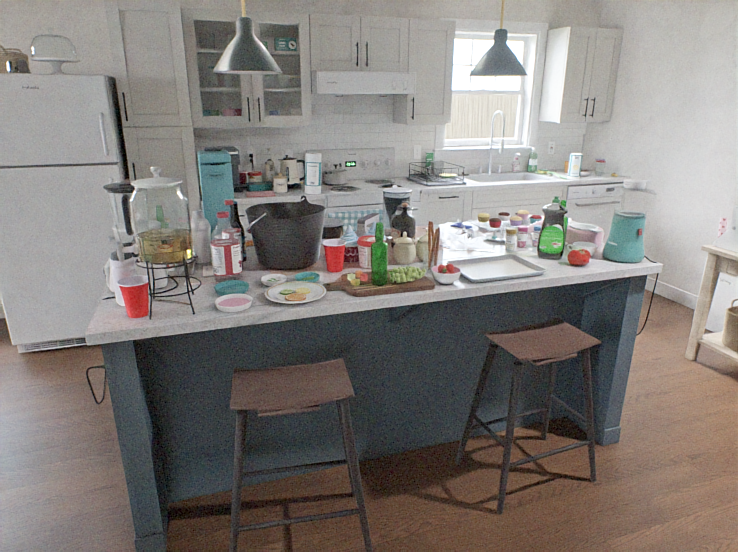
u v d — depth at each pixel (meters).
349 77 3.707
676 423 2.660
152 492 1.817
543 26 4.540
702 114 3.870
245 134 4.052
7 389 2.959
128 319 1.644
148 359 1.920
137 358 1.695
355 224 3.811
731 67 3.630
